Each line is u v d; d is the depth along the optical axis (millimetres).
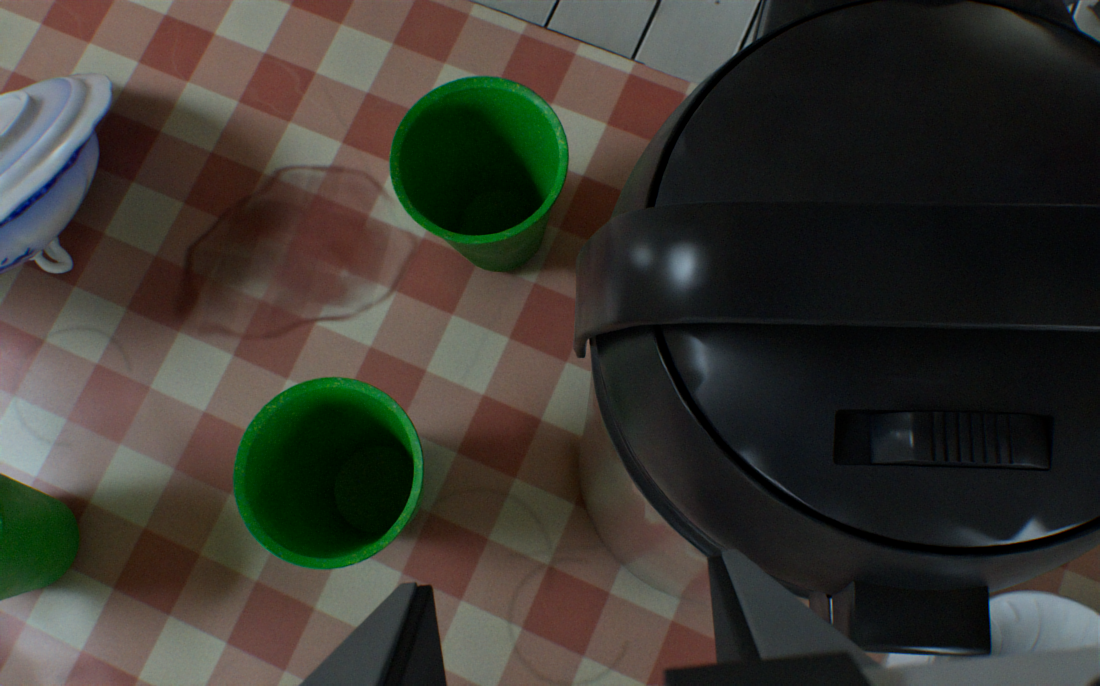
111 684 520
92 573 534
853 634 179
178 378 556
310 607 524
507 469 535
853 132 170
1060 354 160
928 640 177
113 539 537
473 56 592
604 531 460
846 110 172
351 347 555
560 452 536
